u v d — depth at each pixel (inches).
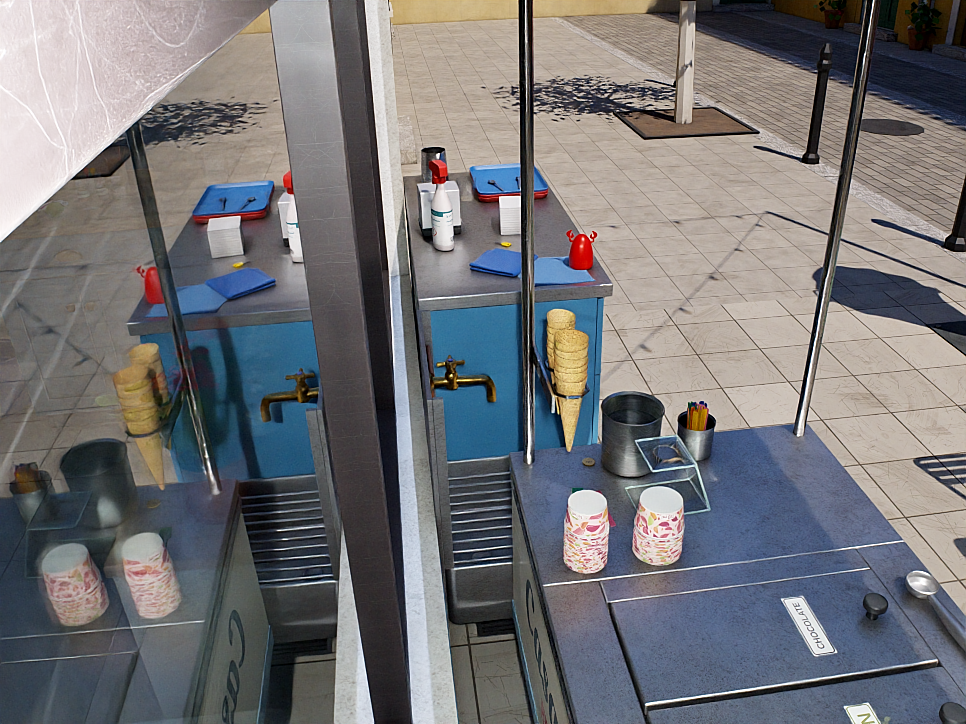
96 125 5.73
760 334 153.59
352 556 36.39
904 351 145.98
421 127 309.99
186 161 12.99
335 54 34.30
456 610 82.45
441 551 78.38
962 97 336.04
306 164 31.18
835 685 41.71
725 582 48.99
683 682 42.40
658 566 50.44
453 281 92.12
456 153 274.84
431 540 74.66
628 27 552.56
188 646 10.82
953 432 123.21
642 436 56.49
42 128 4.80
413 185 124.82
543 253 98.60
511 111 329.26
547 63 429.73
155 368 10.54
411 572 71.10
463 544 93.48
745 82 370.93
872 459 118.15
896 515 107.10
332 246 37.95
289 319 23.24
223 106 16.26
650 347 150.56
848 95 341.98
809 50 450.40
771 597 47.38
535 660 56.78
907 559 49.93
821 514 54.05
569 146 278.13
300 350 25.05
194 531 11.67
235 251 16.37
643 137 284.02
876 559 50.08
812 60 420.92
